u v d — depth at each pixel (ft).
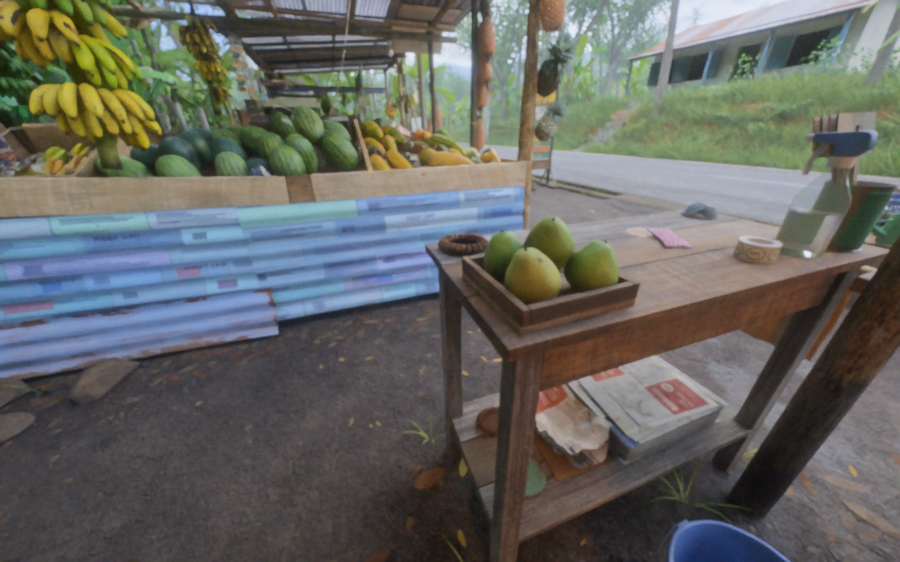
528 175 6.293
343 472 3.264
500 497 1.929
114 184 4.278
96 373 4.306
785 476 2.535
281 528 2.810
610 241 2.367
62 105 3.476
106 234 4.417
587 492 2.422
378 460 3.377
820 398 2.217
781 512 2.845
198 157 5.034
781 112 28.677
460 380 2.868
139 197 4.421
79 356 4.675
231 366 4.782
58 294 4.442
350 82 41.189
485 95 8.571
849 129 1.996
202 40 6.190
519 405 1.511
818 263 1.928
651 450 2.676
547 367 1.525
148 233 4.573
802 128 27.159
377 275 5.932
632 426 2.684
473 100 8.440
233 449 3.522
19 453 3.518
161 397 4.238
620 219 2.924
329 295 5.738
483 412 3.046
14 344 4.422
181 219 4.621
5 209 4.046
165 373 4.664
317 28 9.688
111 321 4.717
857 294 5.975
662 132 38.901
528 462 1.767
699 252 2.139
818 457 3.330
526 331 1.306
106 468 3.343
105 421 3.893
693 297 1.569
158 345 4.955
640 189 16.572
